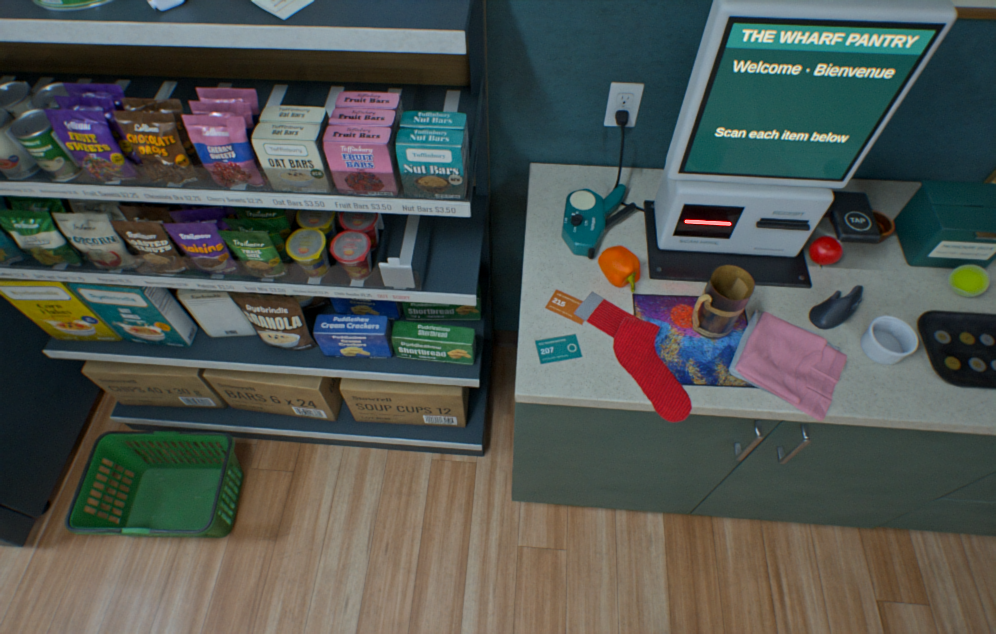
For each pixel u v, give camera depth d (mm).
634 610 1770
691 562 1838
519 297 2001
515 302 2028
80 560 1875
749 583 1803
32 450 1836
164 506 1957
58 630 1770
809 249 1286
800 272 1281
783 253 1289
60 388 1934
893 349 1184
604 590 1801
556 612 1771
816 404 1120
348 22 902
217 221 1314
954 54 1166
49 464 1907
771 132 1049
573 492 1727
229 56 1270
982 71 1191
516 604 1785
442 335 1563
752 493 1605
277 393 1828
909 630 1727
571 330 1228
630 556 1851
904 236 1313
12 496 1772
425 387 1758
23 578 1850
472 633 1746
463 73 1259
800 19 878
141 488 1990
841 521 1749
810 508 1672
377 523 1920
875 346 1152
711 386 1153
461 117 1042
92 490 1994
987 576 1800
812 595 1781
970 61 1175
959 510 1580
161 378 1818
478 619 1765
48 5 935
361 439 1946
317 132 1030
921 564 1821
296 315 1535
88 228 1299
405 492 1972
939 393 1137
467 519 1921
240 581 1833
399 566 1849
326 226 1343
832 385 1146
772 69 948
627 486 1642
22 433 1795
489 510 1935
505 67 1279
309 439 2034
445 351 1586
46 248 1358
